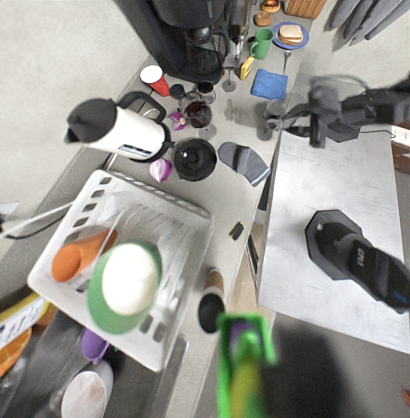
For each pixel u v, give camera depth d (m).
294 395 0.067
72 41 0.288
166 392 0.291
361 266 0.314
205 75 0.515
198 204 0.413
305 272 0.395
